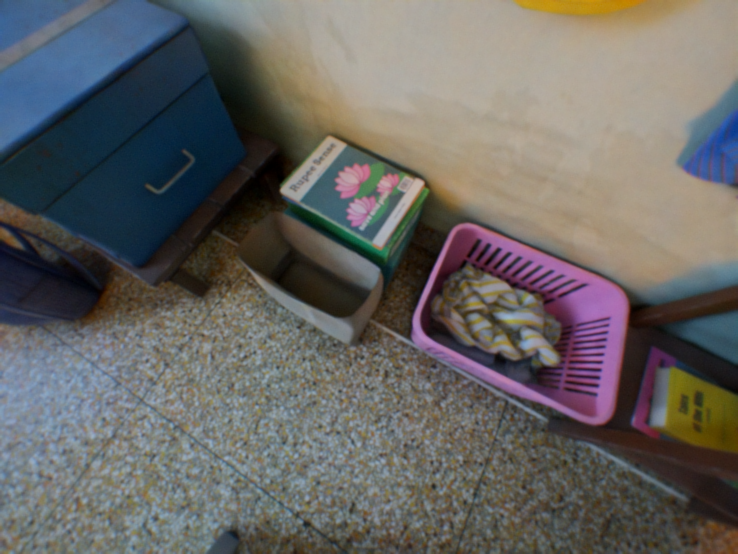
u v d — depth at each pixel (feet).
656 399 2.086
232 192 2.505
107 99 1.512
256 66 2.282
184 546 2.200
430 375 2.698
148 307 2.902
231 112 3.006
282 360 2.728
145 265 2.232
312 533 2.241
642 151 1.425
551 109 1.477
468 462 2.438
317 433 2.502
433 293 2.993
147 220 2.067
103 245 1.879
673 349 2.257
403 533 2.251
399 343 2.806
